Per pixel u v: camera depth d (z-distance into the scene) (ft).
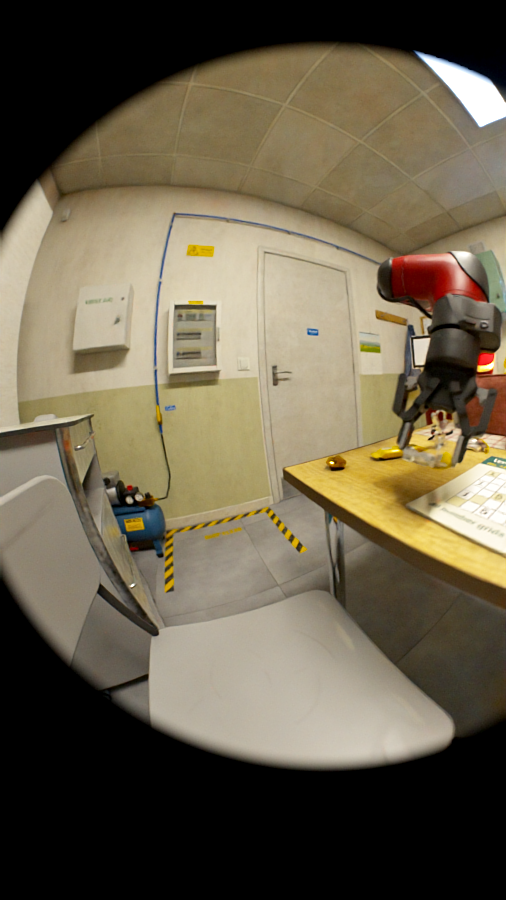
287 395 5.455
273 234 4.902
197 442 4.254
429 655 1.220
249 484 4.939
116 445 3.219
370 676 0.540
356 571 2.872
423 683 0.888
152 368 3.648
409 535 0.643
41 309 1.854
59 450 0.717
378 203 4.988
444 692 0.703
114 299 2.696
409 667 1.133
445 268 0.867
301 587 2.586
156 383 3.631
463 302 0.784
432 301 1.051
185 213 3.416
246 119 1.794
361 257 6.744
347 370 6.506
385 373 7.467
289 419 5.510
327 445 6.197
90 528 0.802
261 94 1.227
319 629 0.888
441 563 0.488
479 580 0.380
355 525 0.820
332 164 3.459
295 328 5.491
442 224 5.600
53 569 0.265
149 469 3.632
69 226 1.739
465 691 0.623
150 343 3.579
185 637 0.682
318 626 0.911
